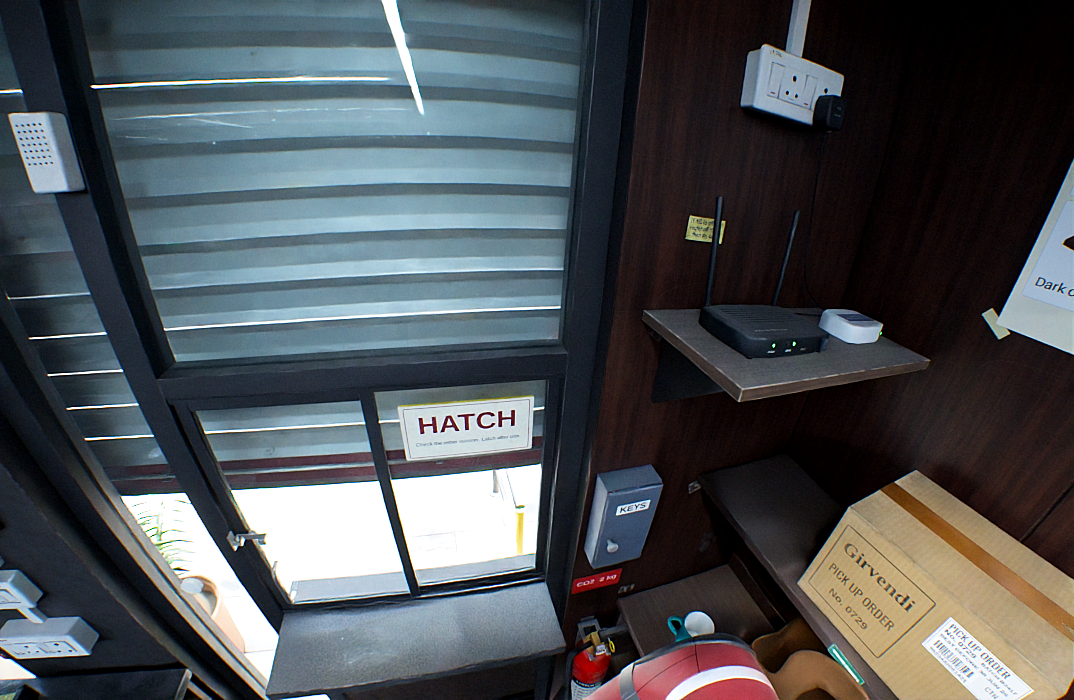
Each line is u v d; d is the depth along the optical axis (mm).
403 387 606
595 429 698
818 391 822
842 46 497
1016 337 447
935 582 376
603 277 617
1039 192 402
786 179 578
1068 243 378
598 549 769
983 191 469
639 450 751
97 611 562
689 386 582
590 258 597
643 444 747
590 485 757
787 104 481
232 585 712
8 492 418
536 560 941
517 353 644
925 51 508
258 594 713
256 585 700
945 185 522
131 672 634
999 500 467
